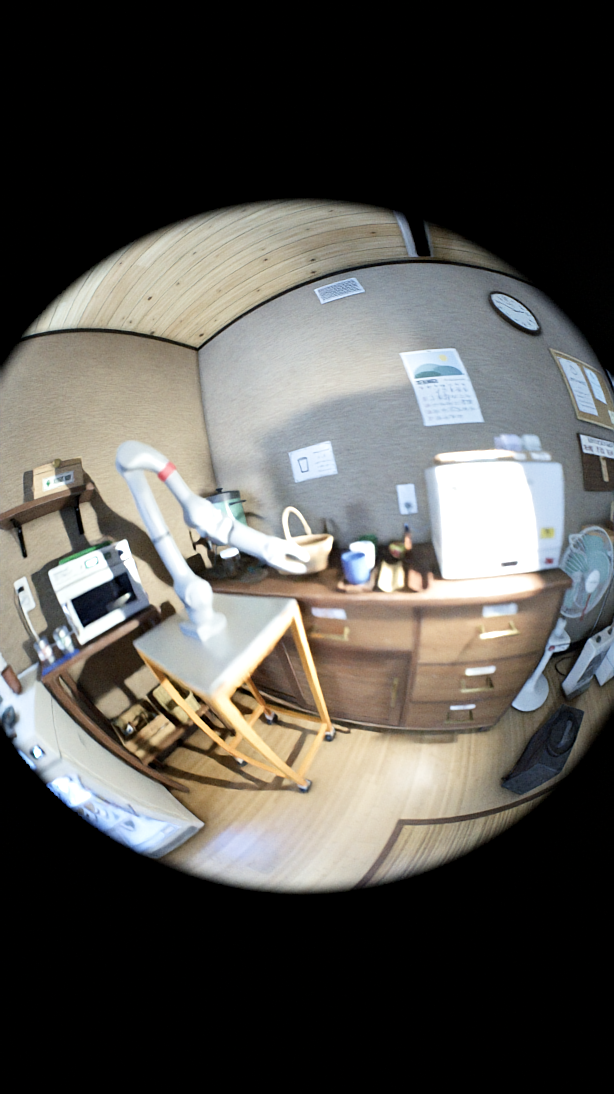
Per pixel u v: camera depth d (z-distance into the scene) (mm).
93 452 554
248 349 835
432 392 591
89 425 501
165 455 906
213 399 1044
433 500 538
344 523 955
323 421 839
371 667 613
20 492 249
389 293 419
